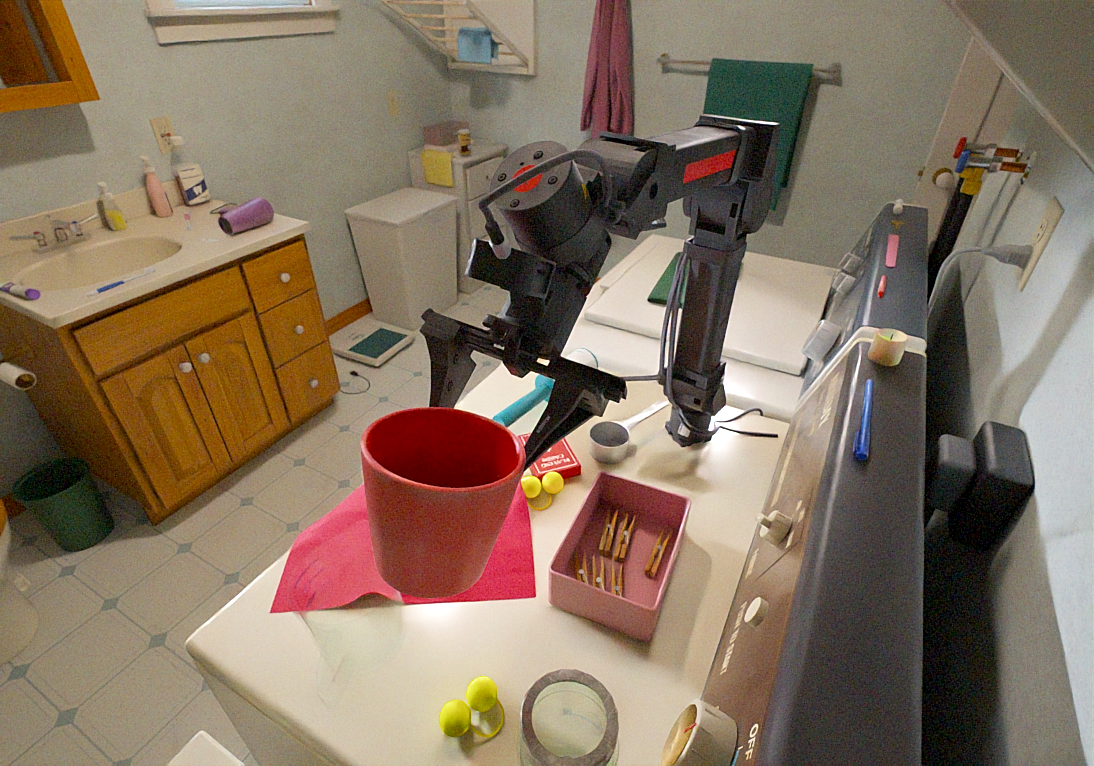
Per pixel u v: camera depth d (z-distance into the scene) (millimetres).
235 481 2074
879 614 441
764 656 457
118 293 1511
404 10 2784
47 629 1594
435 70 3083
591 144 464
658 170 458
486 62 2700
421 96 3046
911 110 2267
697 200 661
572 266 431
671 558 623
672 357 774
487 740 526
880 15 2172
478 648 600
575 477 810
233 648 598
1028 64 146
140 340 1604
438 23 3005
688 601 647
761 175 614
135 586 1710
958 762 540
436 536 340
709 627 621
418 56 2948
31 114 1685
